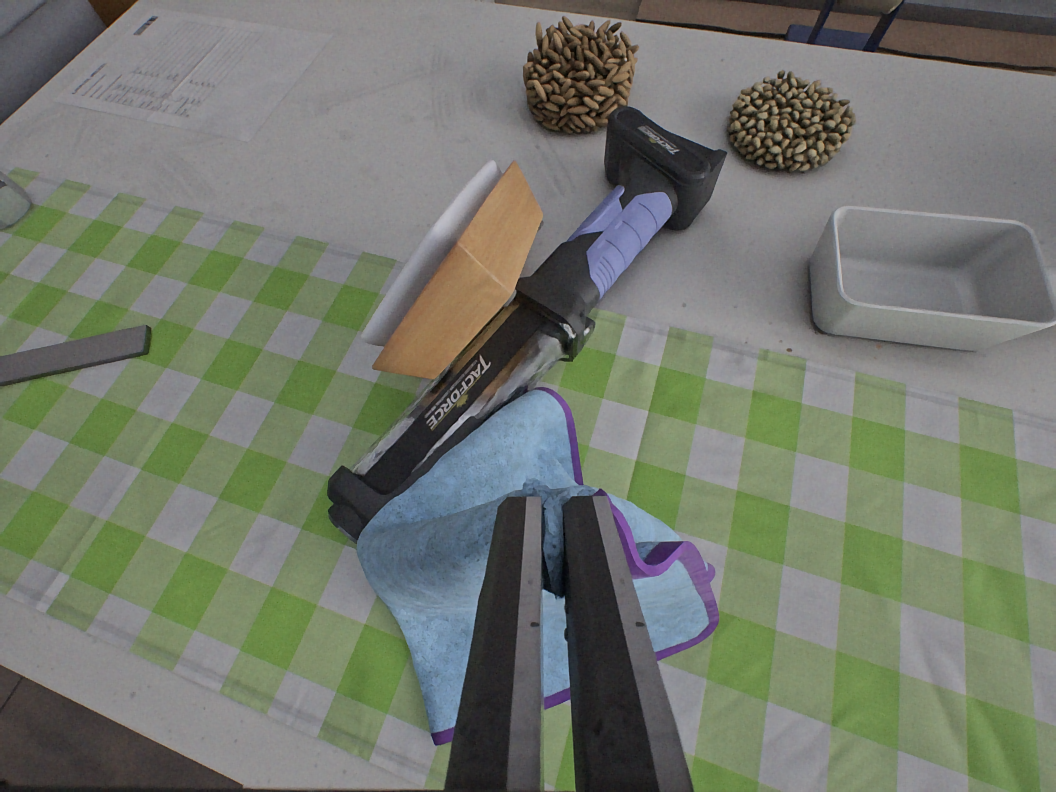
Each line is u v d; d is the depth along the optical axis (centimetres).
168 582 26.5
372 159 39.8
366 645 24.7
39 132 43.7
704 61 42.7
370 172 39.2
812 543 25.5
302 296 34.2
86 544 27.6
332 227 36.9
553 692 23.0
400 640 24.7
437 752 22.6
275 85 44.6
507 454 24.6
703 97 40.7
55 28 51.9
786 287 32.4
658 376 30.0
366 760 22.6
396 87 43.6
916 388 28.8
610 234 29.9
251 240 36.6
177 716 24.0
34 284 36.0
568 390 30.0
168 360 32.5
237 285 34.9
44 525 28.2
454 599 16.1
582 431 28.8
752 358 30.2
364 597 25.6
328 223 37.1
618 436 28.6
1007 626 23.4
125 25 50.3
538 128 40.3
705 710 22.7
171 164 41.0
